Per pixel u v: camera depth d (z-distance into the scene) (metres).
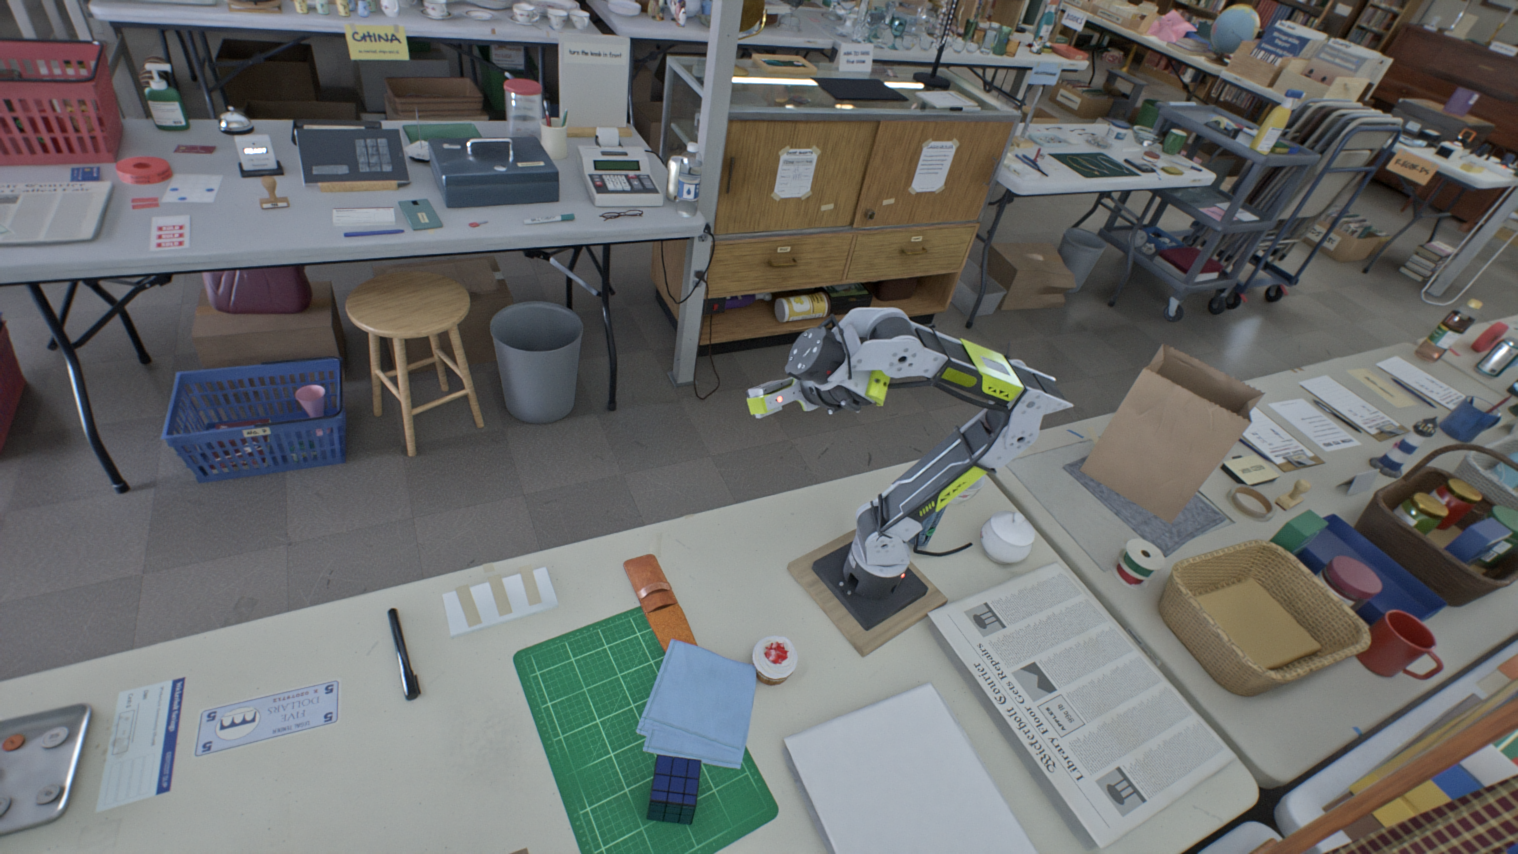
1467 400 1.942
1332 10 6.743
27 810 0.808
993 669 1.120
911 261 2.989
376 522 2.049
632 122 3.916
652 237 2.091
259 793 0.861
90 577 1.789
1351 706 1.228
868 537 1.109
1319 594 1.301
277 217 1.773
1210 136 3.427
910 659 1.149
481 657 1.032
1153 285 4.099
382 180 1.953
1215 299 3.914
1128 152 3.377
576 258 2.664
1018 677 1.118
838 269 2.841
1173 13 5.867
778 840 0.919
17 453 2.016
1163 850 0.993
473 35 3.118
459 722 0.960
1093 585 1.342
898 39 4.273
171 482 2.031
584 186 2.176
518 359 2.246
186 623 1.745
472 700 0.985
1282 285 4.134
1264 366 3.615
